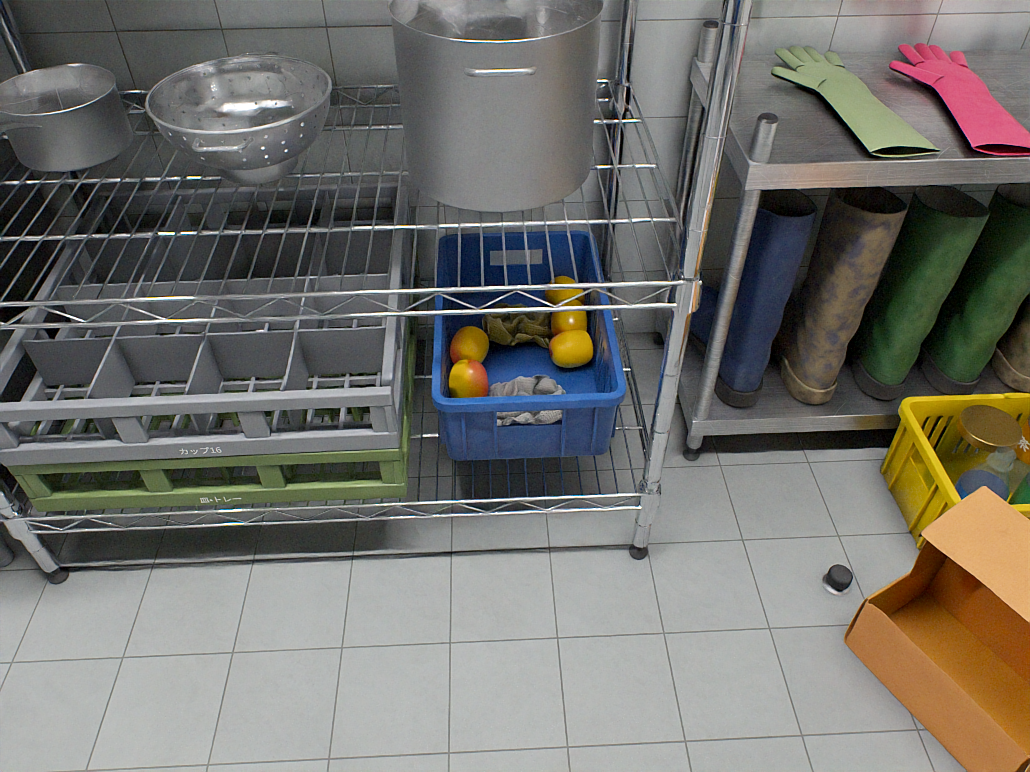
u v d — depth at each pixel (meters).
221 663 1.087
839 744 1.006
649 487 1.085
